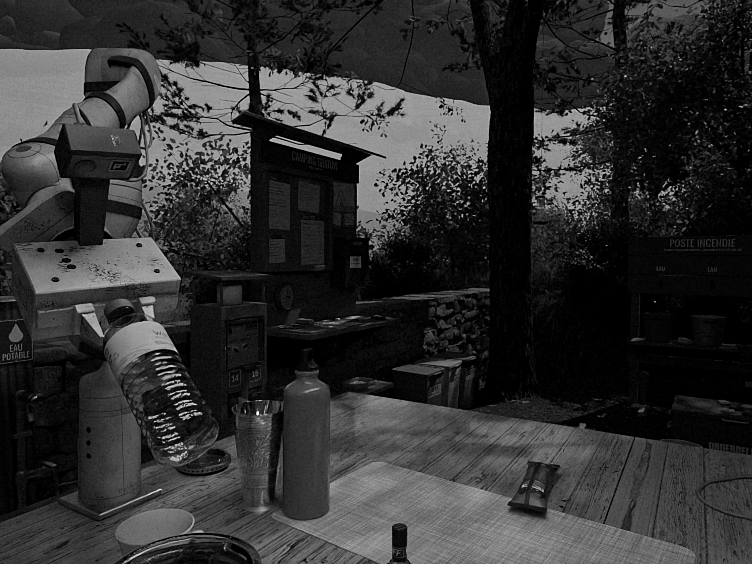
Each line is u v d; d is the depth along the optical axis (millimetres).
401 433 1252
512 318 4955
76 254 557
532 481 906
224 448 1146
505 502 898
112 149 522
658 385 5154
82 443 863
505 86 5013
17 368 1842
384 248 6606
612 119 8553
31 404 1746
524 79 4807
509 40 4668
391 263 6577
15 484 1824
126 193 884
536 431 1274
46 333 519
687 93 7381
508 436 1236
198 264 6570
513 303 4947
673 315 4478
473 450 1144
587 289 5923
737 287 4394
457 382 4323
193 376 2425
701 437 3090
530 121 5057
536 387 5037
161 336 493
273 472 868
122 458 870
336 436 1228
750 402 4247
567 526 818
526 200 5001
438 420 1355
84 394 856
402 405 1491
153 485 958
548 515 853
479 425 1317
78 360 2167
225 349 2385
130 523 672
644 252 4750
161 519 694
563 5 4310
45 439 2068
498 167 5055
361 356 3931
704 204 8944
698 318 4336
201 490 939
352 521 829
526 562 720
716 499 917
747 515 860
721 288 4453
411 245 6887
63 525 814
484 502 897
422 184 9220
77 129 509
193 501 897
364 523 823
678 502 905
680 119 7792
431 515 851
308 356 871
